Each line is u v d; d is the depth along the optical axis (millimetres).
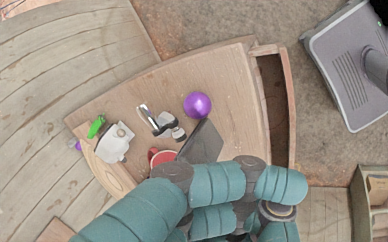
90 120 486
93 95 738
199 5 693
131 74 910
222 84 216
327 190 937
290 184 84
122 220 65
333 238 642
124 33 836
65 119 595
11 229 428
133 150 469
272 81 390
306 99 734
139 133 400
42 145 564
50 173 593
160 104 304
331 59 344
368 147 522
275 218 93
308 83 664
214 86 225
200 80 230
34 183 535
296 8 405
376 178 458
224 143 288
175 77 247
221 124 265
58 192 620
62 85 609
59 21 516
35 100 521
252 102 209
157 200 79
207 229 112
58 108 608
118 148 389
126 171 584
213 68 206
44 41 492
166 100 290
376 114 274
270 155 564
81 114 492
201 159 228
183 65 225
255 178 97
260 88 428
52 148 599
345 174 779
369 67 183
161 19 867
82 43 646
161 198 80
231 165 102
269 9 509
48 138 584
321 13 319
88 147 577
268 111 461
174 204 83
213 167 102
